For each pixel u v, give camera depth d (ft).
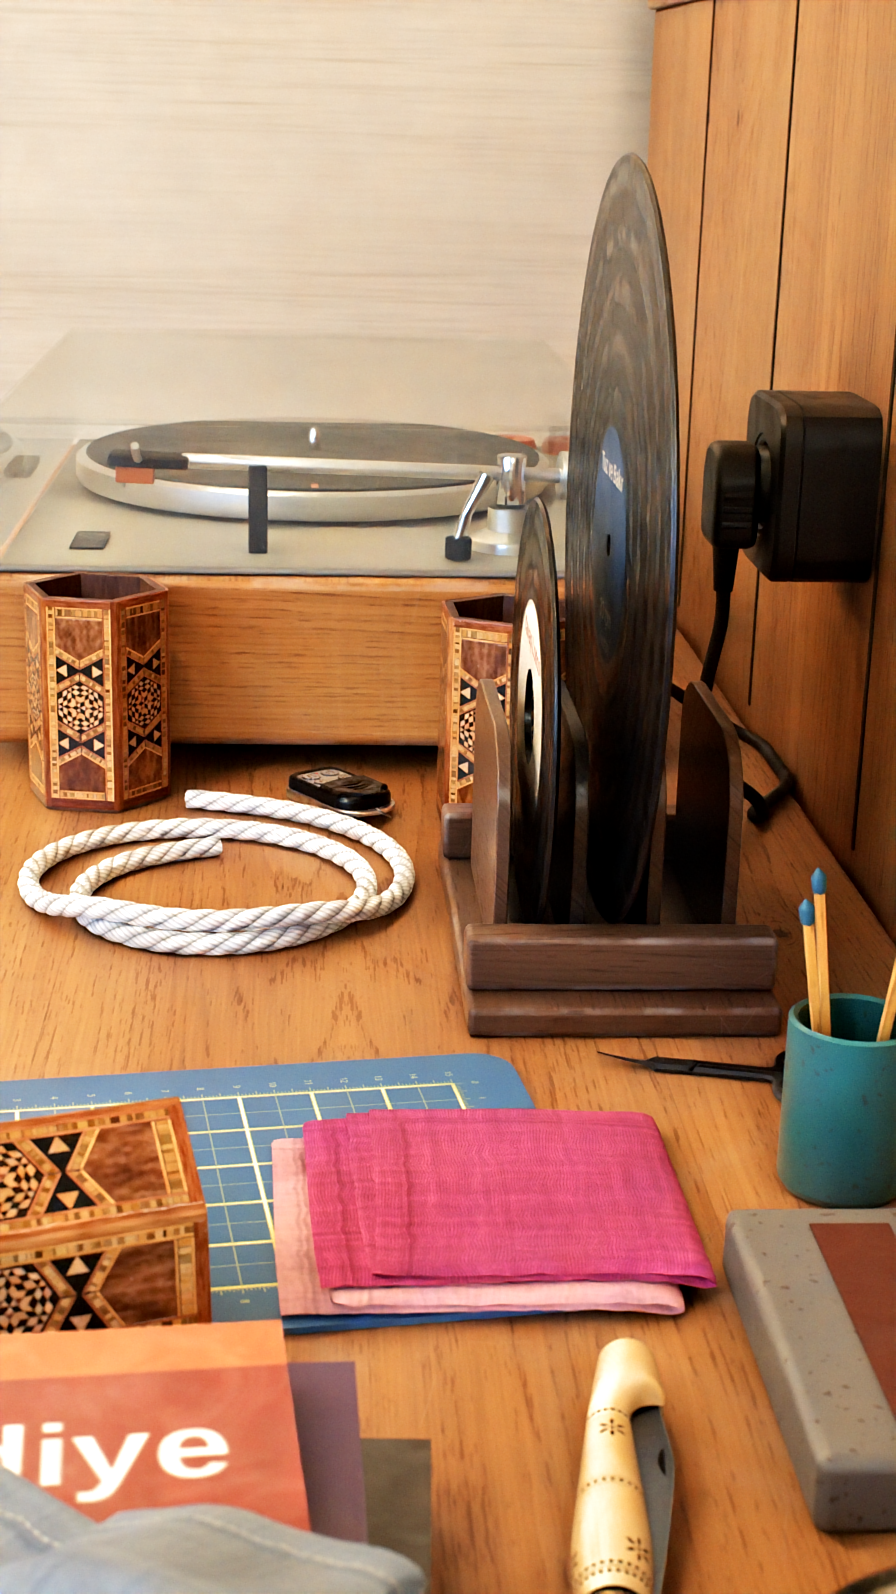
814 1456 1.774
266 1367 1.582
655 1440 1.829
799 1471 1.823
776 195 3.890
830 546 3.206
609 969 2.735
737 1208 2.298
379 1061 2.607
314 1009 2.769
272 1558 1.260
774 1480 1.846
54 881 3.190
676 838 3.157
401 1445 1.756
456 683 3.367
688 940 2.732
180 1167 1.903
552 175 5.469
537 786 2.781
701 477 4.610
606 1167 2.304
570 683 3.258
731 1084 2.588
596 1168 2.300
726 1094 2.562
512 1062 2.632
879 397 3.182
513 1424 1.915
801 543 3.202
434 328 5.567
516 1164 2.302
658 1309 2.085
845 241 3.389
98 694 3.438
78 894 3.054
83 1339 1.611
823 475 3.173
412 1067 2.593
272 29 5.327
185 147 5.399
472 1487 1.827
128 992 2.806
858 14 3.318
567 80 5.402
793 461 3.164
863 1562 1.745
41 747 3.496
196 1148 2.381
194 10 5.304
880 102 3.187
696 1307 2.108
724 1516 1.798
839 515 3.192
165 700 3.527
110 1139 1.911
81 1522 1.399
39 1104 2.474
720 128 4.423
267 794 3.609
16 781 3.643
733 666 4.253
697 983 2.747
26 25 5.293
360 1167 2.294
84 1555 1.209
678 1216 2.214
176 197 5.434
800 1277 2.025
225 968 2.891
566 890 2.835
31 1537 1.384
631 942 2.727
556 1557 1.742
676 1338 2.054
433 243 5.503
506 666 3.323
